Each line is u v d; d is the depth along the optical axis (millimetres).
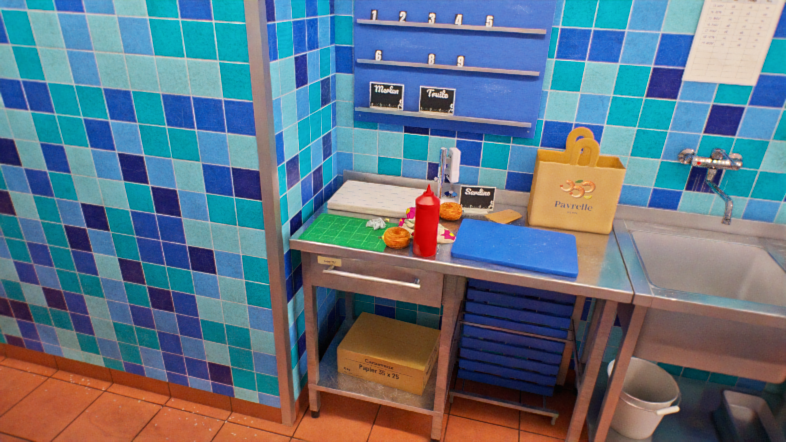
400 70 1889
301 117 1718
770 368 1493
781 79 1610
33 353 2292
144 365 2124
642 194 1875
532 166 1934
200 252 1771
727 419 1892
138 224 1788
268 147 1517
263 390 2001
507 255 1590
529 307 1995
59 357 2254
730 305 1406
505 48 1763
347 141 2085
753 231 1812
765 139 1694
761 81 1626
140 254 1850
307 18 1653
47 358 2281
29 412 2069
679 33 1626
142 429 2012
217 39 1412
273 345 1878
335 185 2161
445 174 2039
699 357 1536
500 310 2035
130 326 2039
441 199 1944
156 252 1825
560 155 1847
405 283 1604
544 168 1733
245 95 1465
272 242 1668
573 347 1965
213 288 1830
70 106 1641
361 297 2417
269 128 1499
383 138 2040
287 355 1894
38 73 1617
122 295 1971
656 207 1882
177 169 1641
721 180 1784
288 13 1519
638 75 1708
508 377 2186
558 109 1821
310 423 2069
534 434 2059
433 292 1645
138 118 1594
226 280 1797
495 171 1980
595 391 2025
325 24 1807
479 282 2004
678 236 1801
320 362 2122
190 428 2025
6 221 1957
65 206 1841
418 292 1660
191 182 1650
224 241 1722
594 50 1709
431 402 1940
